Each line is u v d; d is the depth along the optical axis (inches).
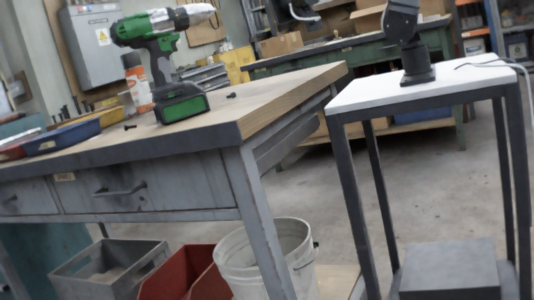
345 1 122.78
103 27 139.42
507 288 38.16
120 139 31.62
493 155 92.55
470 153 98.05
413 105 29.77
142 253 61.81
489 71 29.20
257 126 26.73
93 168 34.76
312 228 84.32
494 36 169.87
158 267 51.51
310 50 108.36
